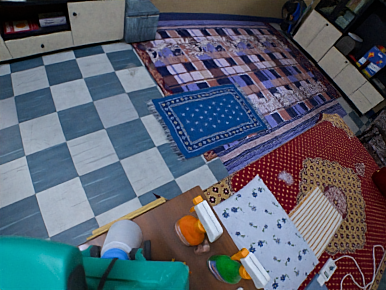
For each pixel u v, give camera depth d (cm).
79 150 133.5
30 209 106.0
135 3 179.9
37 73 151.9
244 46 271.3
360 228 121.7
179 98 183.2
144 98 172.4
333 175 137.6
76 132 138.9
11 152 116.9
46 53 163.3
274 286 77.6
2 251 8.9
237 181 110.1
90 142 138.8
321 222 113.4
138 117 161.2
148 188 136.1
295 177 124.5
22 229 99.5
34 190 112.0
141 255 23.4
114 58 185.9
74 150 132.3
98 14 157.5
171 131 163.6
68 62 167.3
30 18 147.9
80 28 159.1
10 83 139.6
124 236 27.5
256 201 94.8
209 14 273.1
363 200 136.1
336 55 282.4
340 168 144.2
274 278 78.7
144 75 185.9
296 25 330.1
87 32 166.3
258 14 323.7
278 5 325.0
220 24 285.1
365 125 283.1
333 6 286.2
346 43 261.7
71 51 174.8
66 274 9.0
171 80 192.3
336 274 99.5
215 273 49.9
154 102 173.0
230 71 229.0
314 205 118.0
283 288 77.9
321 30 288.3
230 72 228.0
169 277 17.9
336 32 271.1
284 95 240.4
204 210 38.9
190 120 174.6
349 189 136.5
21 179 111.8
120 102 163.0
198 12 261.9
